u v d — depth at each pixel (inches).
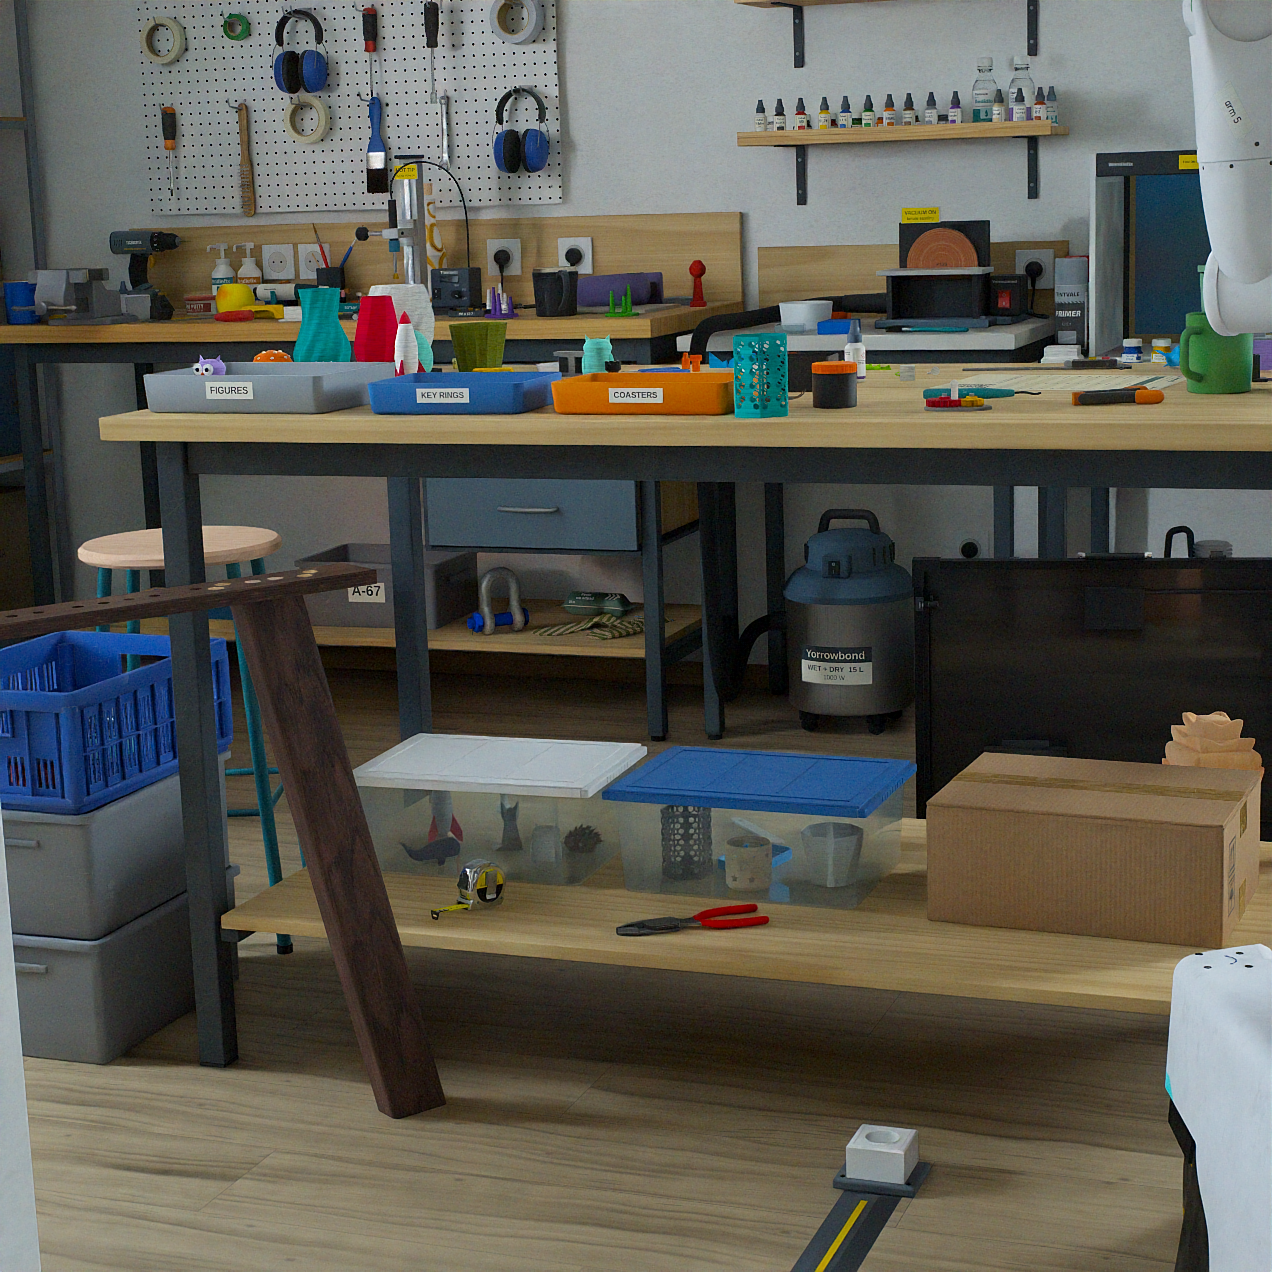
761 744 196.34
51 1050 129.74
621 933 120.17
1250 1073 85.72
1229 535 200.71
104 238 233.86
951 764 163.45
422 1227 107.49
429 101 217.93
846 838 126.11
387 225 221.78
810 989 137.08
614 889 128.30
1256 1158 84.17
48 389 235.99
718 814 142.65
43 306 202.45
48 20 231.46
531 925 122.57
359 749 199.29
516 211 217.96
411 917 124.58
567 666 224.39
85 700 125.41
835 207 207.35
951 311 192.66
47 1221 109.43
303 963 144.69
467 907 125.27
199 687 123.87
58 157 233.97
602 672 223.22
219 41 224.32
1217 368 112.96
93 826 126.59
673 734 200.89
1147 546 203.33
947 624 161.63
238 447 120.64
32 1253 38.42
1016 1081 122.28
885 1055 126.48
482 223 218.36
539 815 143.77
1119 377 123.74
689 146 210.98
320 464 119.16
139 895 131.30
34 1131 120.04
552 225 215.97
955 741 163.09
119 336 207.11
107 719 127.81
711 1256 103.64
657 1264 103.05
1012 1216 106.59
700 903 125.32
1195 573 157.95
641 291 202.28
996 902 119.43
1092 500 201.29
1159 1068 123.39
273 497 232.66
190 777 124.97
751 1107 120.04
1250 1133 84.73
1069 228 200.58
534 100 214.31
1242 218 84.36
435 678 226.92
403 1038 119.49
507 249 217.58
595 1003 135.95
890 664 196.46
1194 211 190.70
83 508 240.68
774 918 122.38
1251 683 158.68
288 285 218.26
